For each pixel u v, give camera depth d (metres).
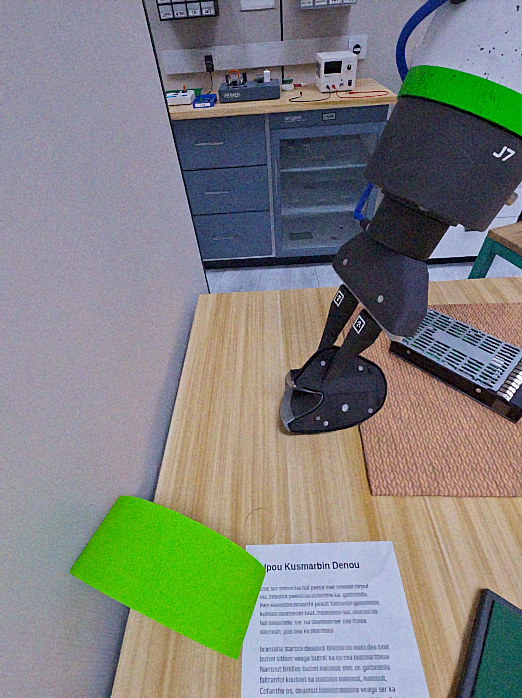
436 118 0.196
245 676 0.233
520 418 0.355
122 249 0.318
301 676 0.232
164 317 0.426
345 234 2.282
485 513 0.297
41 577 0.194
